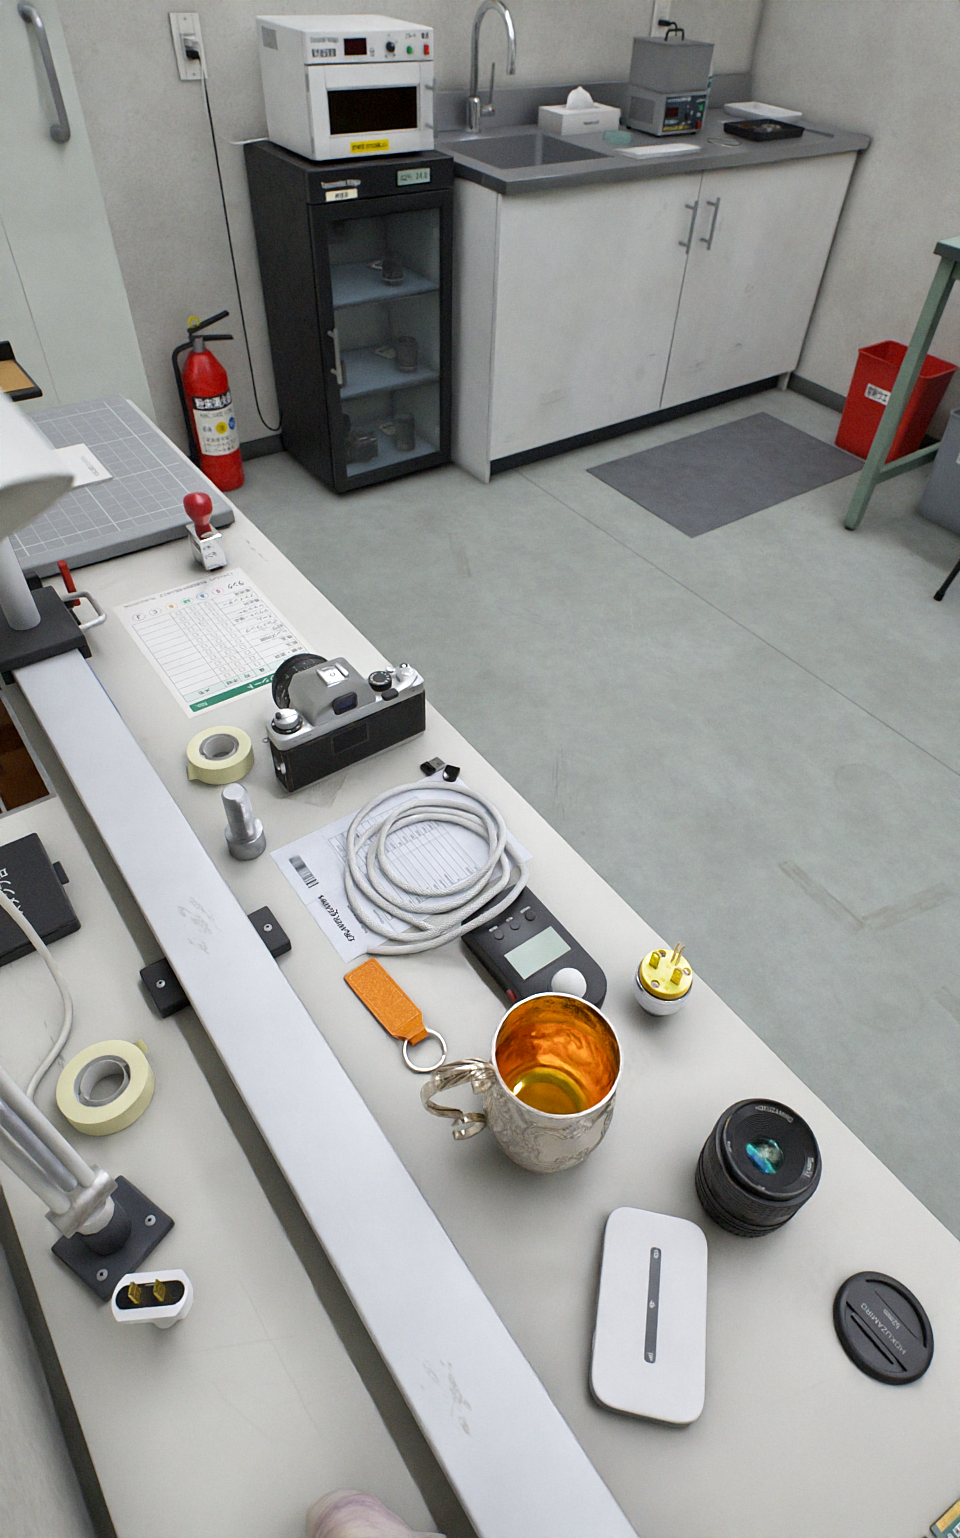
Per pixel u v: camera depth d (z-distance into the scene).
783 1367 0.473
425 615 2.249
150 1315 0.442
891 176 2.803
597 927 0.667
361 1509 0.385
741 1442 0.449
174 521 1.000
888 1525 0.429
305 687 0.714
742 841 1.768
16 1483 0.370
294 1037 0.560
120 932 0.642
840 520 2.709
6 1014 0.593
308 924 0.656
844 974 1.560
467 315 2.477
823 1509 0.432
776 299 3.028
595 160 2.345
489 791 0.760
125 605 0.920
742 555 2.535
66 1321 0.471
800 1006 1.511
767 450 3.019
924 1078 1.429
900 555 2.581
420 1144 0.546
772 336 3.135
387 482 2.727
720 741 1.973
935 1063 1.449
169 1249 0.498
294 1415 0.448
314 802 0.741
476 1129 0.533
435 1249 0.478
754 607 2.352
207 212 2.287
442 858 0.706
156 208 2.213
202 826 0.716
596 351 2.673
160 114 2.100
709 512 2.695
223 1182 0.525
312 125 1.996
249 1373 0.459
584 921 0.670
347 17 2.077
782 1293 0.498
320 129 2.008
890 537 2.652
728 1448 0.447
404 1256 0.475
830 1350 0.480
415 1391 0.433
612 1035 0.501
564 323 2.534
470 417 2.668
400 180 2.154
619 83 2.740
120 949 0.632
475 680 2.078
